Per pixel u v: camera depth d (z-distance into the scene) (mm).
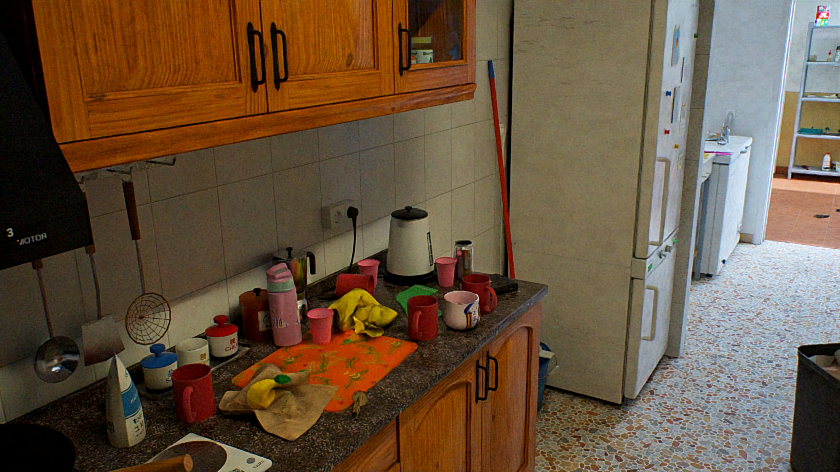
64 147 1067
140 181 1575
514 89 3060
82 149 1092
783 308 4294
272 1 1390
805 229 5936
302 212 2061
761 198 5464
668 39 2724
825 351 2678
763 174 5413
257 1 1356
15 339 1381
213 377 1640
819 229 5931
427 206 2670
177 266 1698
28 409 1425
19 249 865
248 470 1260
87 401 1514
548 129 3023
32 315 1404
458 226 2908
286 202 1997
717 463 2779
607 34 2787
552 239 3144
